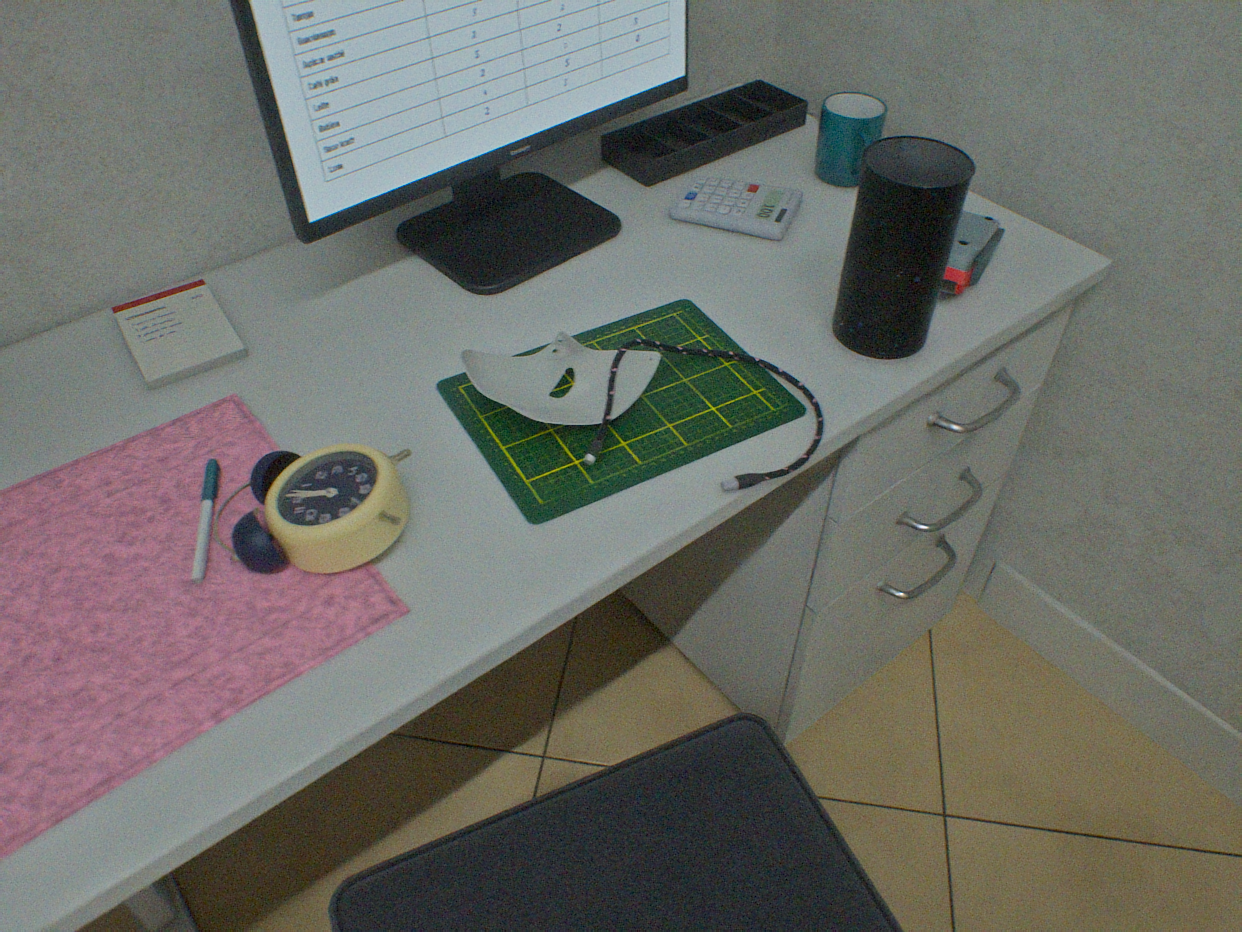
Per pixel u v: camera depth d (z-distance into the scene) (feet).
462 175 3.375
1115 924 4.242
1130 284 3.959
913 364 3.247
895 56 4.362
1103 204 3.898
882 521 3.867
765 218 3.798
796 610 4.072
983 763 4.803
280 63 2.748
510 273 3.549
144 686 2.315
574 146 4.358
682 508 2.767
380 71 2.973
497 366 3.143
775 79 4.992
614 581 2.619
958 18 4.036
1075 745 4.875
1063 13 3.681
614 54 3.584
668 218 3.912
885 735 4.915
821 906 2.828
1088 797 4.673
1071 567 4.872
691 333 3.345
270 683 2.325
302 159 2.933
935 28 4.141
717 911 2.831
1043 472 4.749
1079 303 4.184
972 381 3.653
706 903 2.848
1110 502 4.512
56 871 2.005
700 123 4.506
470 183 3.775
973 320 3.429
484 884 2.840
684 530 2.714
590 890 2.851
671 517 2.742
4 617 2.456
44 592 2.515
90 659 2.368
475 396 3.098
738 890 2.868
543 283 3.574
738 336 3.350
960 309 3.477
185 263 3.566
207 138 3.362
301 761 2.194
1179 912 4.278
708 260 3.692
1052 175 4.018
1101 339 4.176
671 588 4.916
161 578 2.553
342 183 3.065
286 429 2.994
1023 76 3.924
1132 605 4.672
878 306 3.098
